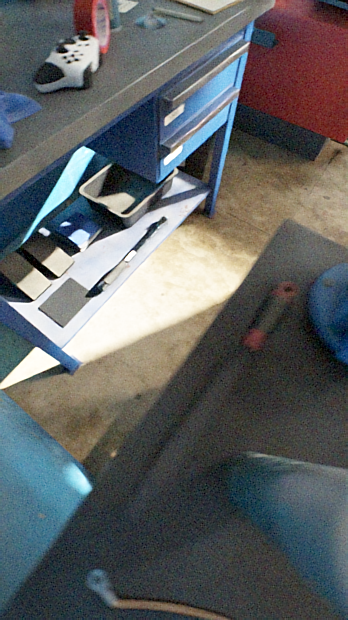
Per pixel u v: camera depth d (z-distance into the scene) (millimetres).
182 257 1414
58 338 1023
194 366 304
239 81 961
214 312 1278
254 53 1517
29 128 463
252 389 293
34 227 1278
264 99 1659
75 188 1354
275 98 1620
